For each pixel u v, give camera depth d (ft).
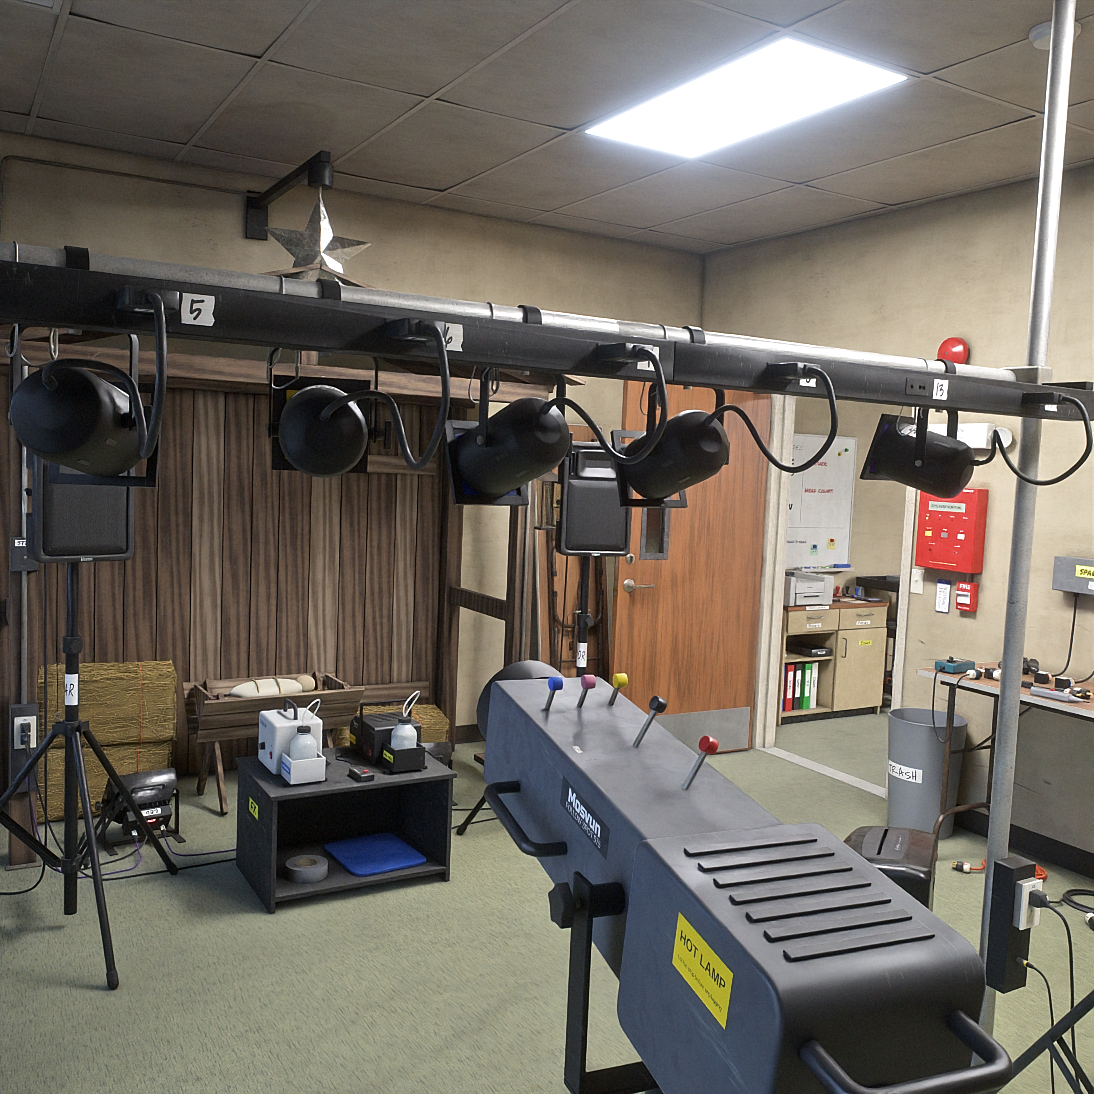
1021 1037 9.894
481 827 14.871
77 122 14.063
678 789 3.690
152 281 4.503
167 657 16.170
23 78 12.419
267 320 4.766
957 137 13.103
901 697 16.700
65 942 10.937
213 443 16.226
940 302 16.055
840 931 2.785
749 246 19.824
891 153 13.859
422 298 5.771
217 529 16.375
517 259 18.872
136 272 5.000
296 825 13.450
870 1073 2.653
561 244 19.303
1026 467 8.329
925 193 15.735
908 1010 2.651
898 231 16.751
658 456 6.727
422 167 15.497
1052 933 12.203
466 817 15.256
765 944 2.691
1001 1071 2.509
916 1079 2.454
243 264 16.441
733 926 2.759
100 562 15.554
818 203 16.594
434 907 12.174
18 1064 8.776
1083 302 14.052
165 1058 8.953
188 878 12.685
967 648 15.653
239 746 16.871
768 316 19.377
